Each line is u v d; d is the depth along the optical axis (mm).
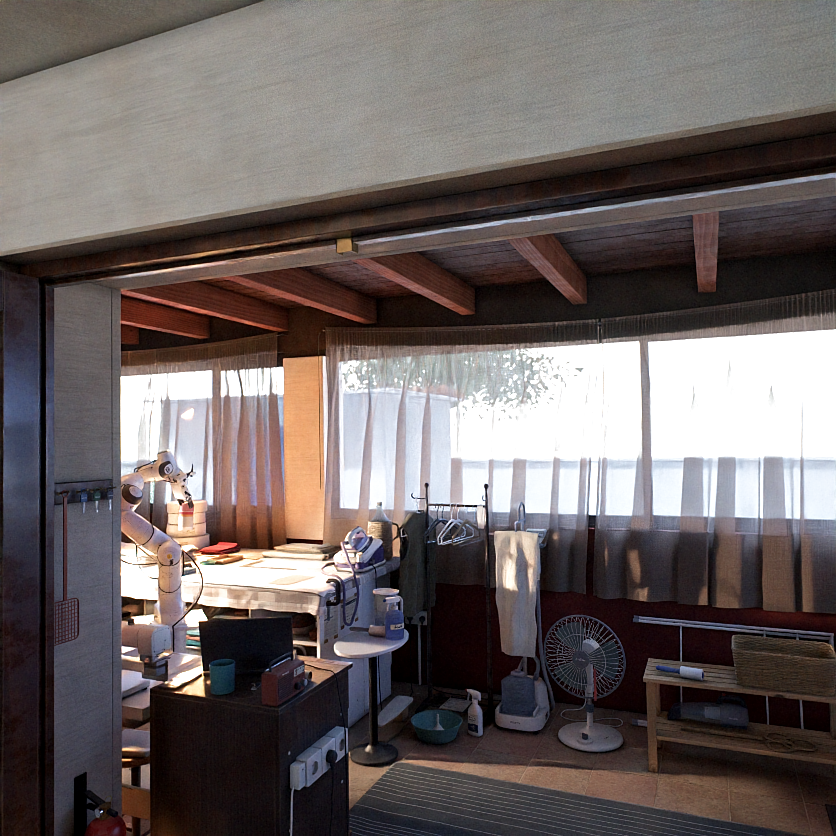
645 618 4055
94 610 2020
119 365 2132
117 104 1593
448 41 1276
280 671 2104
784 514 3726
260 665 2365
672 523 3983
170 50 1535
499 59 1237
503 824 2917
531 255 3103
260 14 1442
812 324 3722
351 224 1437
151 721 2240
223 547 4800
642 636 4086
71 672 1942
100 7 1452
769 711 3818
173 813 2196
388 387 4683
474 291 4509
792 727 3772
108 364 2093
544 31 1206
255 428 5130
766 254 3798
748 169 1149
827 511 3666
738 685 3263
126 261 1677
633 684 4099
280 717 2058
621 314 4157
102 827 1883
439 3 1285
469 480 4437
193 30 1511
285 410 5034
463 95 1262
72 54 1624
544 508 4272
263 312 4796
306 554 4507
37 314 1778
